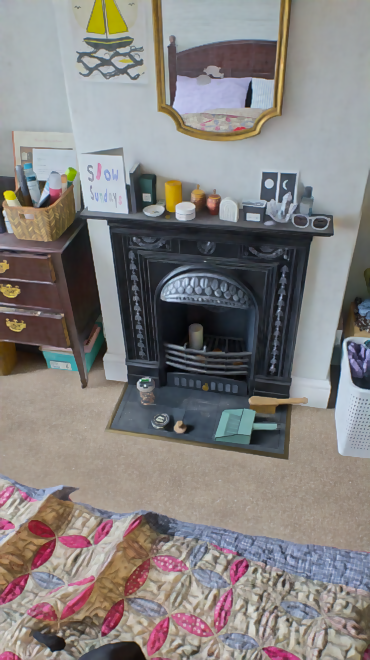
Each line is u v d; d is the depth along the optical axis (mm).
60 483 2079
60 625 1061
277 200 1775
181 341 2571
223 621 1079
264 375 2303
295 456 2158
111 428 2298
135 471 2118
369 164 1656
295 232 1704
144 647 1043
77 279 2232
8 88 2080
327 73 1514
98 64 1636
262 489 2033
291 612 1091
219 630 1068
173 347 2315
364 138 1608
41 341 2308
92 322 2456
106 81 1661
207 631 1068
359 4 1388
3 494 1350
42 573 1170
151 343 2335
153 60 1596
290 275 1960
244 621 1075
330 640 1034
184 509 1970
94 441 2251
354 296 2354
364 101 1541
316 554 1246
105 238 2060
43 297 2175
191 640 1052
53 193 1978
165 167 1814
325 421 2308
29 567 1184
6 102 2120
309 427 2283
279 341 2173
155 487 2053
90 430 2302
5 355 2537
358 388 1862
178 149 1762
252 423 2220
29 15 1885
